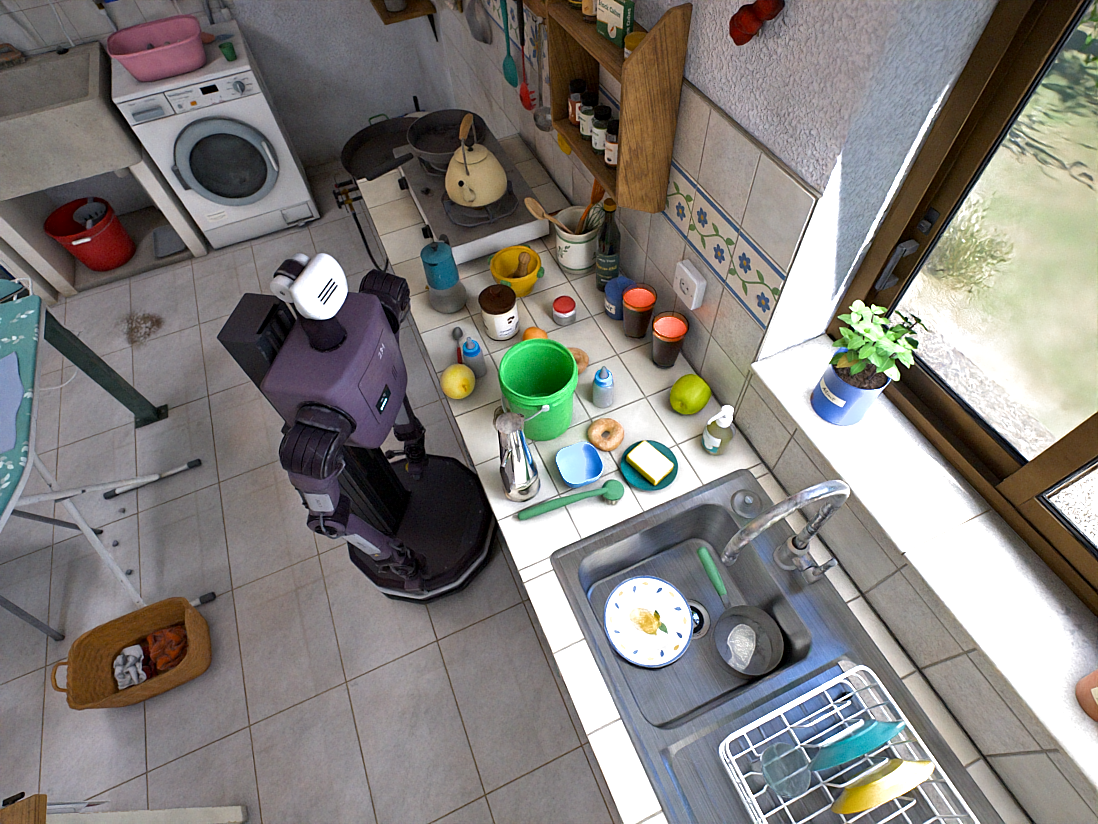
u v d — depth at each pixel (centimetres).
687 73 109.1
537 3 152.7
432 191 182.2
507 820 174.6
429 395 263.7
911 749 96.0
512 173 185.2
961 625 92.3
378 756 185.7
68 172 265.8
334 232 330.9
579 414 144.1
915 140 87.9
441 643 203.8
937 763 90.9
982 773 99.3
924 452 108.6
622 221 157.8
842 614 114.6
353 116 355.6
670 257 139.8
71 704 181.0
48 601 219.7
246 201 307.6
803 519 126.1
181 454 253.2
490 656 200.6
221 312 300.1
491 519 209.7
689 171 118.6
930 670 105.4
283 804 179.8
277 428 258.1
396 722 190.8
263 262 319.9
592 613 117.2
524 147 208.7
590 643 113.9
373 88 348.0
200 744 190.2
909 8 68.3
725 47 97.0
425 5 259.0
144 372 280.3
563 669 111.9
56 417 267.9
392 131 253.7
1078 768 81.2
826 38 78.2
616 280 153.7
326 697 196.1
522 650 201.1
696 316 138.8
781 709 96.1
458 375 142.1
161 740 191.5
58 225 307.1
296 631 208.7
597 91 142.2
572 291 167.7
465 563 193.6
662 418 142.2
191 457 252.0
